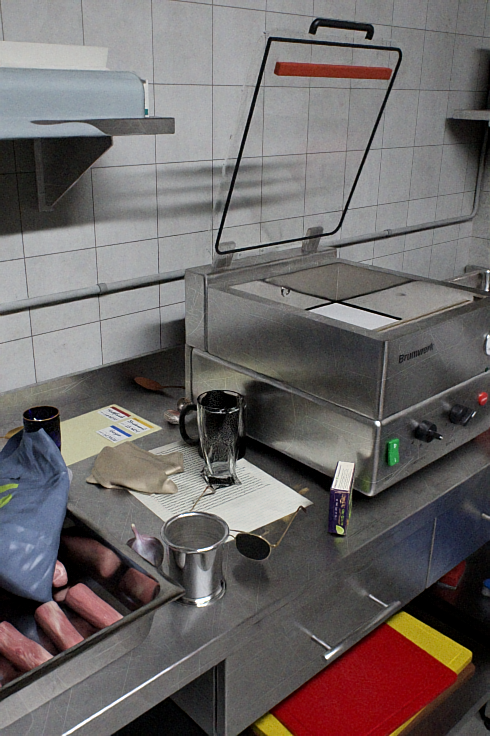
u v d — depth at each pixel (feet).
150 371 5.055
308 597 3.078
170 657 2.611
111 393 4.845
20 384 4.462
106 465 3.839
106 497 3.620
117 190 4.560
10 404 4.360
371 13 5.726
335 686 5.208
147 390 4.904
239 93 5.025
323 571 3.105
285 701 5.072
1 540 2.766
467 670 5.526
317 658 3.357
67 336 4.602
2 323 4.266
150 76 4.497
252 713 3.098
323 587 3.141
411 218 6.897
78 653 2.335
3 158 3.996
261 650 3.010
